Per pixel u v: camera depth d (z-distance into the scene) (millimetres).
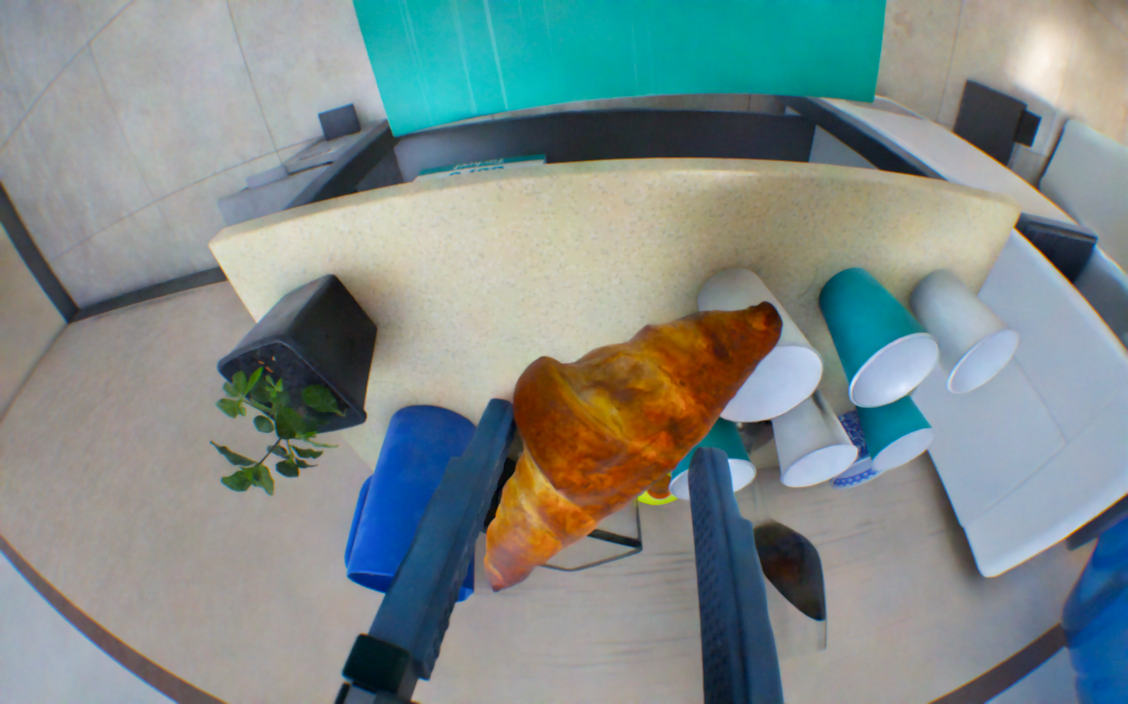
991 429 343
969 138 766
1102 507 170
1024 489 279
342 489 535
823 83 204
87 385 749
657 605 412
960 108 715
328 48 687
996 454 331
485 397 386
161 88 636
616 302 305
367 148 433
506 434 137
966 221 236
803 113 517
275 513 505
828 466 353
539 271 284
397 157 581
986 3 485
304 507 514
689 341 137
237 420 633
